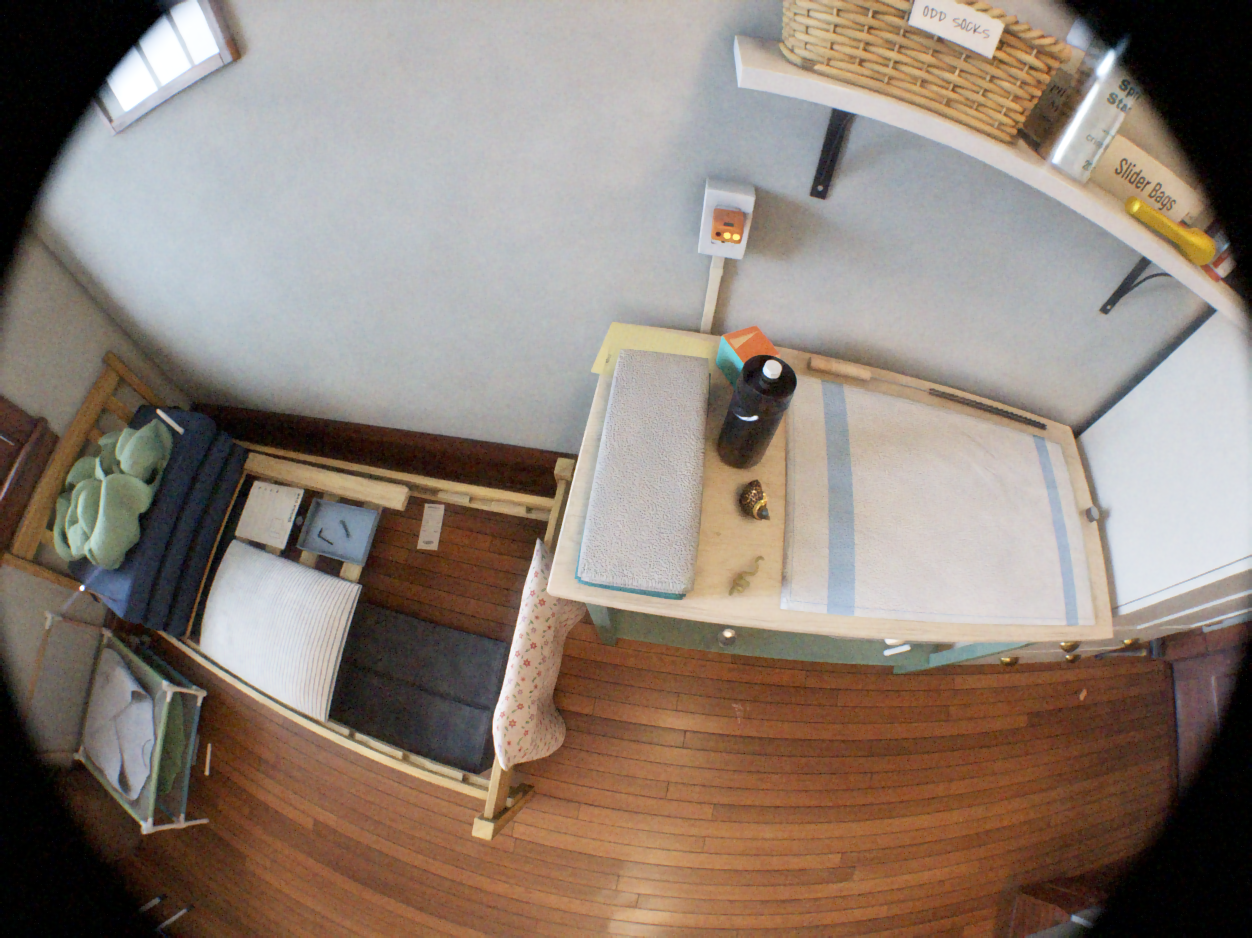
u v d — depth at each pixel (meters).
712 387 0.748
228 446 1.241
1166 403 0.461
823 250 0.619
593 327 0.885
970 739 1.148
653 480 0.603
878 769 1.146
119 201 0.537
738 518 0.644
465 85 0.454
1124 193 0.253
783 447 0.696
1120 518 0.581
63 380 0.813
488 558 1.505
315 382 1.235
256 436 1.702
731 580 0.603
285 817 1.031
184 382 1.378
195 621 1.195
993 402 0.747
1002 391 0.755
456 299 0.861
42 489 0.742
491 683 1.178
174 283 0.827
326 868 0.962
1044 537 0.605
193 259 0.750
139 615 0.848
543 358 0.997
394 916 0.909
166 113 0.387
